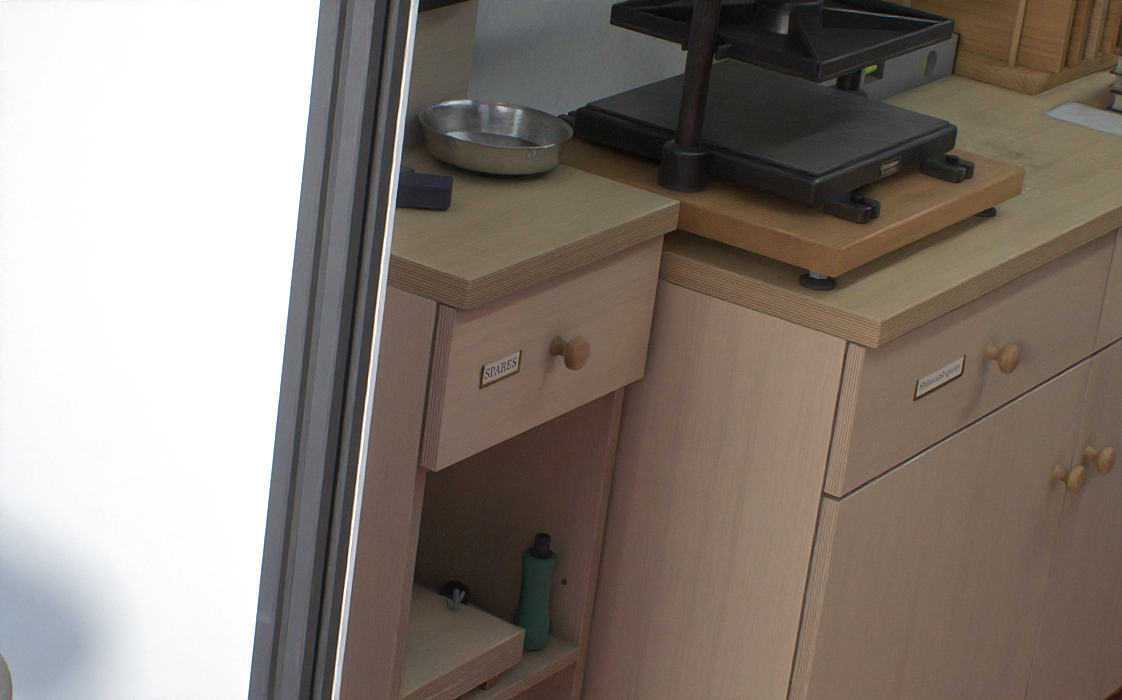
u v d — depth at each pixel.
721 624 3.156
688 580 3.166
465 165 3.018
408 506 2.852
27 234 1.589
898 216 3.121
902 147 3.209
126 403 1.578
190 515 1.571
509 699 3.280
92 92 1.544
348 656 2.930
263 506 1.544
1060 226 3.338
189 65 1.507
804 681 3.121
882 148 3.180
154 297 1.552
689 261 3.080
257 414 1.533
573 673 3.227
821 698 3.160
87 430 1.597
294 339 1.470
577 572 3.196
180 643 1.595
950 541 3.336
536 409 2.952
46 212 1.579
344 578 1.523
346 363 1.480
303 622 1.506
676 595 3.178
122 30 1.525
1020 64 3.867
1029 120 3.720
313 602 1.506
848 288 3.057
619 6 3.146
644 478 3.166
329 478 1.486
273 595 1.513
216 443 1.551
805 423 3.051
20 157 1.580
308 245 1.453
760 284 3.043
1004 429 3.375
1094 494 3.687
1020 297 3.302
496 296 2.804
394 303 2.808
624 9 3.143
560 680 3.238
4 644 1.664
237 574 1.563
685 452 3.133
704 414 3.111
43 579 1.637
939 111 3.707
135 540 1.596
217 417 1.547
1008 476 3.427
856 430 3.038
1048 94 3.844
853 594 3.152
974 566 3.419
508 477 3.215
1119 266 3.532
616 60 3.525
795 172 3.073
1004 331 3.292
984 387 3.290
